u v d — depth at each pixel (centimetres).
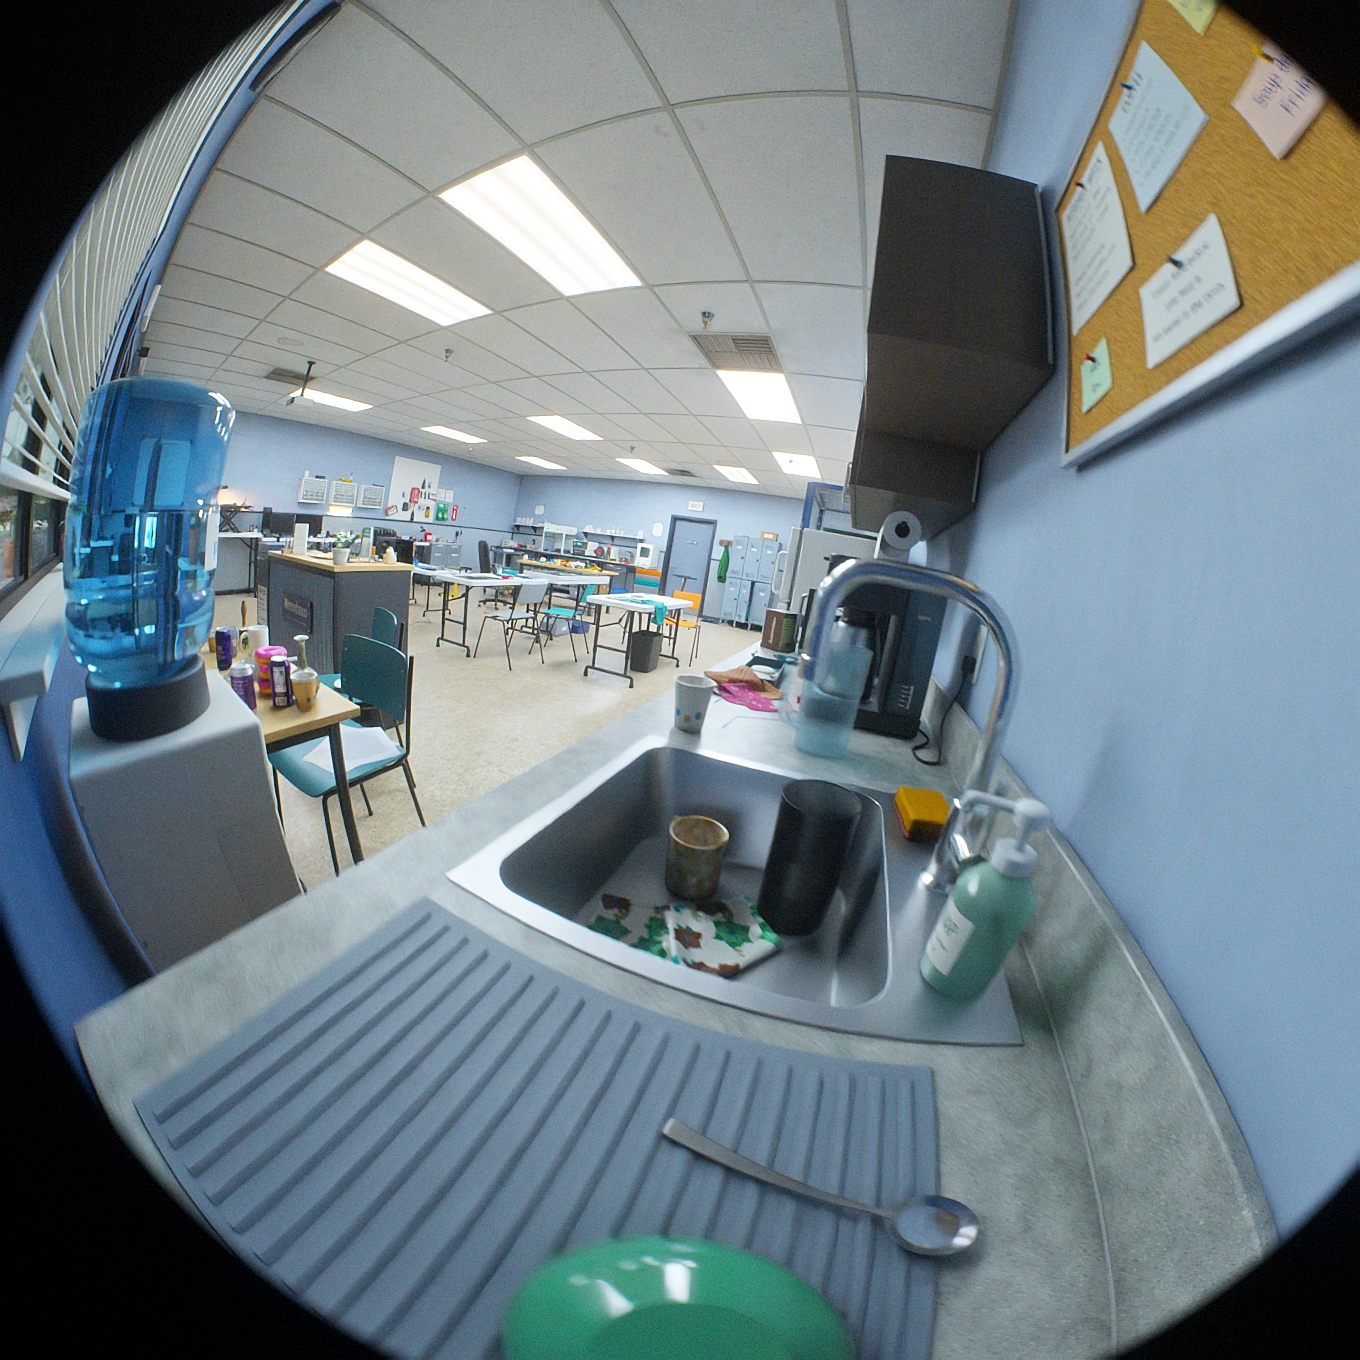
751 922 55.0
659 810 70.4
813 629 42.0
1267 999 7.7
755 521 917.8
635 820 66.0
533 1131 12.7
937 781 72.2
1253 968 9.9
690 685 75.0
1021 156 51.1
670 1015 24.0
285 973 14.1
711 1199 10.9
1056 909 30.4
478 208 120.5
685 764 69.5
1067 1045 19.8
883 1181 12.2
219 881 26.2
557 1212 8.3
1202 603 23.4
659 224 149.3
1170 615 27.6
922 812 53.4
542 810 44.9
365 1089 10.4
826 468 602.6
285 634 206.8
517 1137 11.9
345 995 15.5
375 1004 16.2
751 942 51.0
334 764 83.9
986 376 62.8
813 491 267.5
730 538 933.8
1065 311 43.8
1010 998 26.3
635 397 414.0
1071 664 45.3
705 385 364.3
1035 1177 10.3
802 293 200.3
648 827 69.8
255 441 363.9
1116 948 20.6
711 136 92.5
